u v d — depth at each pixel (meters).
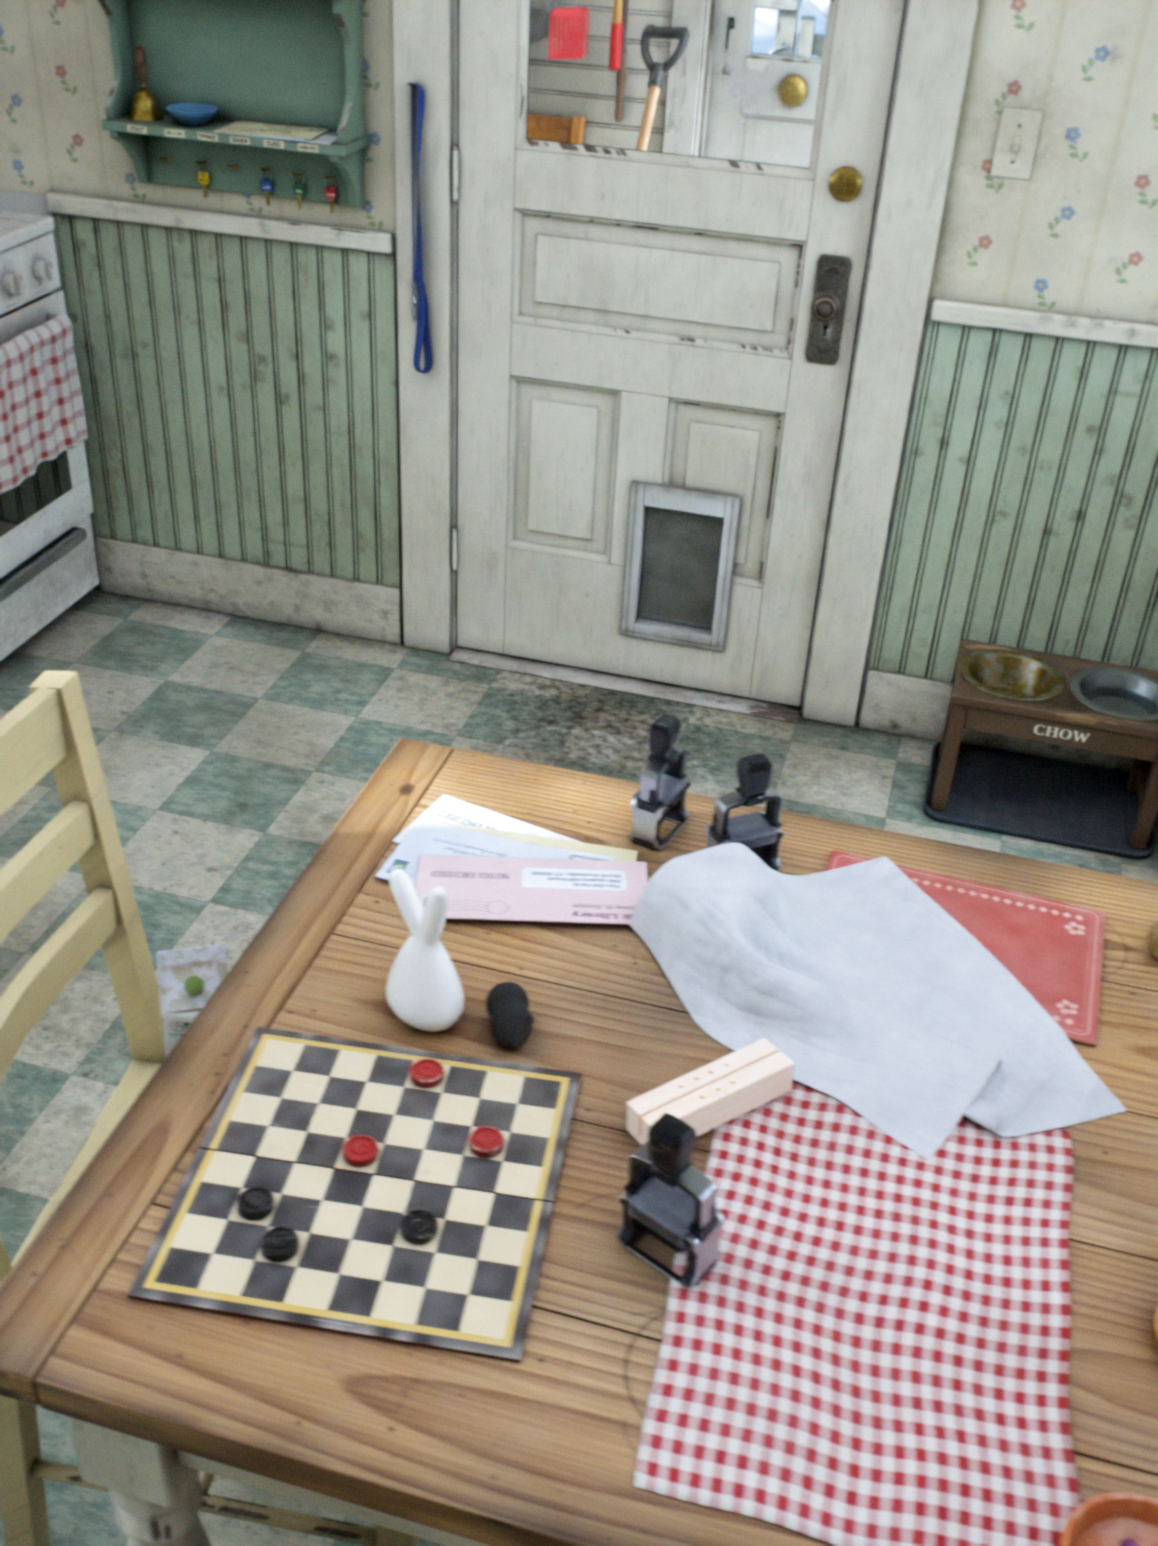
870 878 1.615
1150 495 2.916
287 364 3.275
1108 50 2.558
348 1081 1.334
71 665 3.420
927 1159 1.291
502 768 1.774
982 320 2.819
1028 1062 1.397
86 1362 1.094
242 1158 1.255
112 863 1.613
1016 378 2.880
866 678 3.296
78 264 3.289
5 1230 2.107
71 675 1.512
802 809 3.068
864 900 1.582
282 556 3.537
